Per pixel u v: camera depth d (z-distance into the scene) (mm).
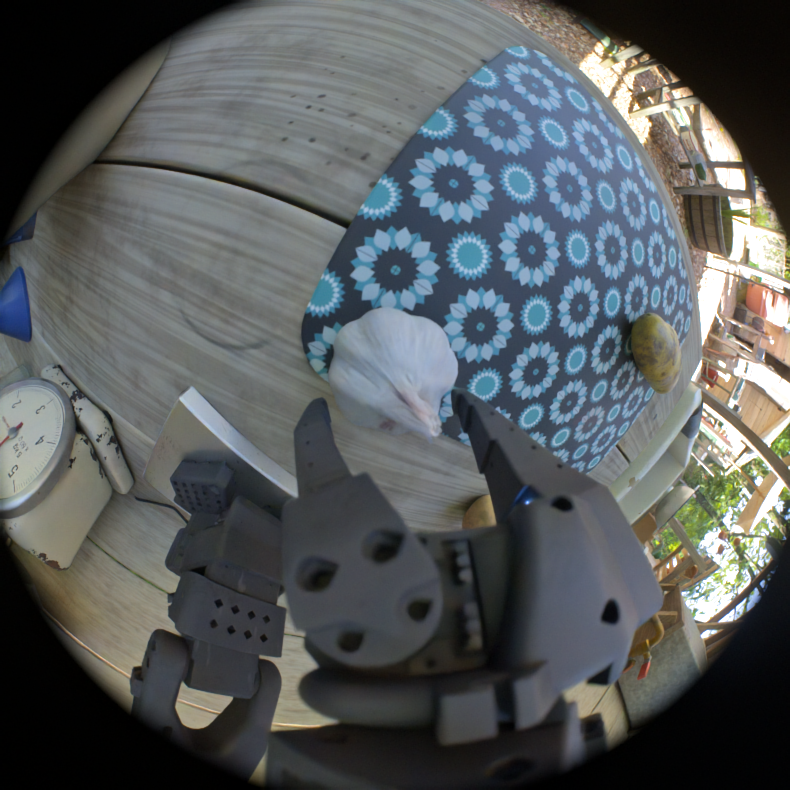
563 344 111
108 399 101
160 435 106
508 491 53
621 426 159
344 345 72
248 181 63
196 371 103
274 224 75
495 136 57
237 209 68
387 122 55
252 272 84
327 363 107
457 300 97
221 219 68
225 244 75
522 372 118
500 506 56
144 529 158
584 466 180
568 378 123
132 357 91
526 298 98
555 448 156
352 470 148
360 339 70
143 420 115
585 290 95
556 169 62
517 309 100
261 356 104
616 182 59
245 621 51
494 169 66
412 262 88
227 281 84
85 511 63
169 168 51
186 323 89
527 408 132
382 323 69
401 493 165
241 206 67
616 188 61
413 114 53
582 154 54
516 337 108
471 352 110
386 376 67
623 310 101
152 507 185
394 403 67
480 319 102
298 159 61
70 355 71
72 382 83
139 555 127
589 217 74
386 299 95
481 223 80
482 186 71
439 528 203
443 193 73
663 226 66
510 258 88
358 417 79
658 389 111
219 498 112
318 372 109
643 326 91
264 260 82
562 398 131
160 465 120
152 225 58
